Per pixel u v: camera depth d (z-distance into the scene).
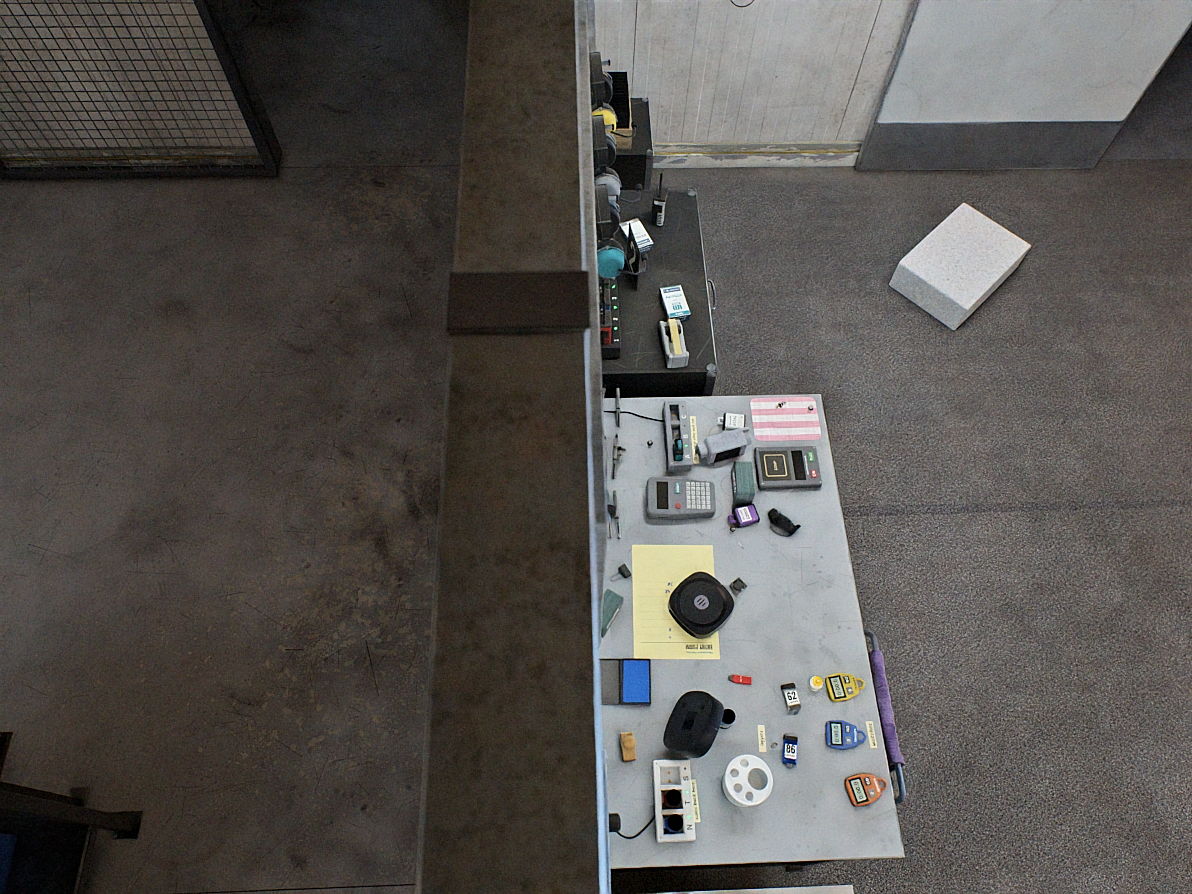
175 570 3.121
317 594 3.090
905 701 2.956
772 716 2.045
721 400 2.461
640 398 2.458
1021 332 3.714
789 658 2.112
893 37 3.585
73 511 3.221
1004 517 3.295
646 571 2.210
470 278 0.500
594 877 0.357
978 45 3.549
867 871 2.703
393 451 3.371
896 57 3.599
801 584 2.204
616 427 2.411
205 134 3.826
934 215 4.026
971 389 3.569
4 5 3.319
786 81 3.758
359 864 2.680
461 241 0.518
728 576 2.209
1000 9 3.408
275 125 4.210
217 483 3.289
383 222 3.930
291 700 2.912
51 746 2.825
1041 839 2.758
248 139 3.930
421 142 4.177
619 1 3.397
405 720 2.889
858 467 3.384
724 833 1.922
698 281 2.602
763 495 2.321
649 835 1.916
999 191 4.108
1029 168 4.163
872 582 3.158
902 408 3.518
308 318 3.665
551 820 0.367
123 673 2.942
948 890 2.683
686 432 2.358
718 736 2.021
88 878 2.645
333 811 2.751
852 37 3.577
